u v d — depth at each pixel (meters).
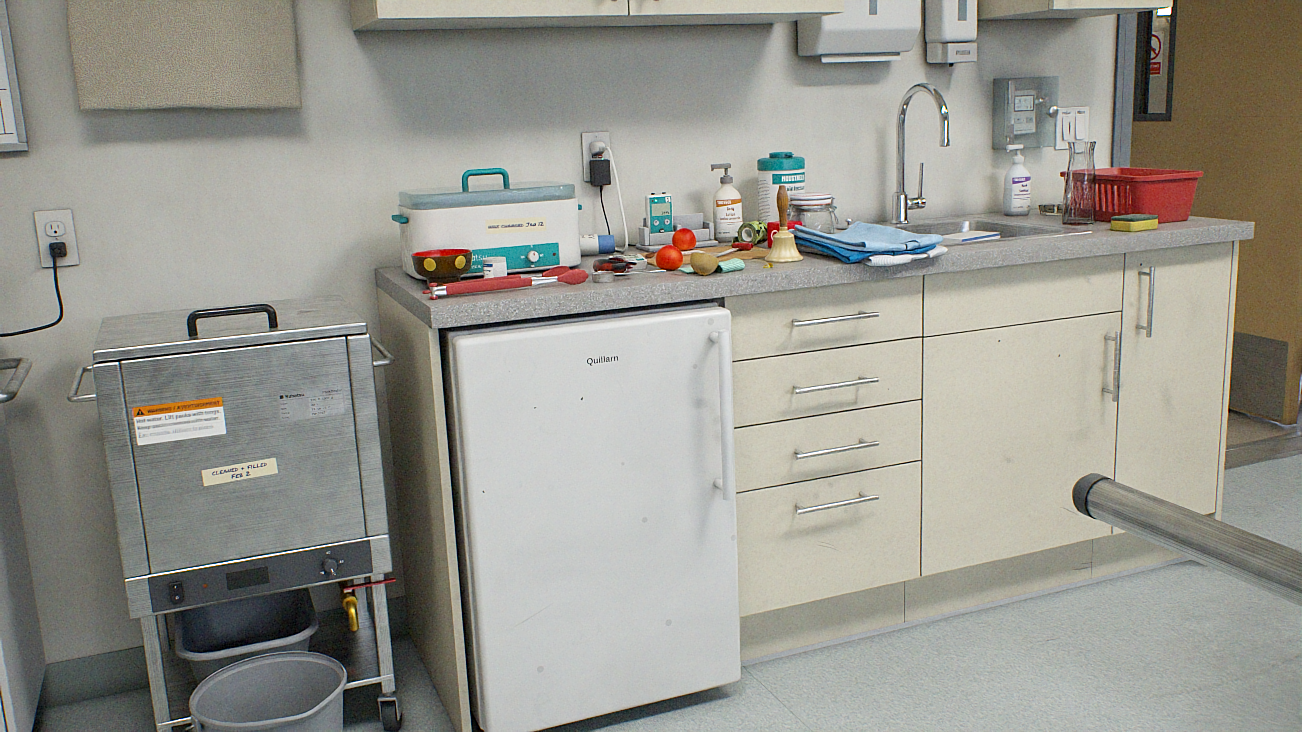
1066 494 2.826
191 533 2.158
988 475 2.725
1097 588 2.967
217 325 2.232
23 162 2.374
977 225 3.111
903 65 3.102
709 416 2.335
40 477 2.495
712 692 2.530
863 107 3.080
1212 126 4.396
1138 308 2.803
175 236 2.507
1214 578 2.997
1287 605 2.827
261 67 2.427
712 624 2.429
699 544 2.381
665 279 2.326
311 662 2.210
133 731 2.470
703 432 2.336
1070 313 2.727
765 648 2.657
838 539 2.598
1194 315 2.875
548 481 2.229
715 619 2.429
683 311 2.303
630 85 2.828
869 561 2.641
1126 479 2.891
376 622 2.347
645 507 2.318
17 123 2.339
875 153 3.120
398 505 2.778
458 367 2.128
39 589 2.536
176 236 2.508
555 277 2.286
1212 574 3.021
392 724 2.395
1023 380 2.711
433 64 2.644
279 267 2.600
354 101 2.594
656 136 2.877
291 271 2.611
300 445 2.204
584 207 2.841
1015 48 3.225
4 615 2.120
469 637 2.336
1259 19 4.147
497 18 2.372
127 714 2.541
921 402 2.621
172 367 2.092
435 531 2.348
